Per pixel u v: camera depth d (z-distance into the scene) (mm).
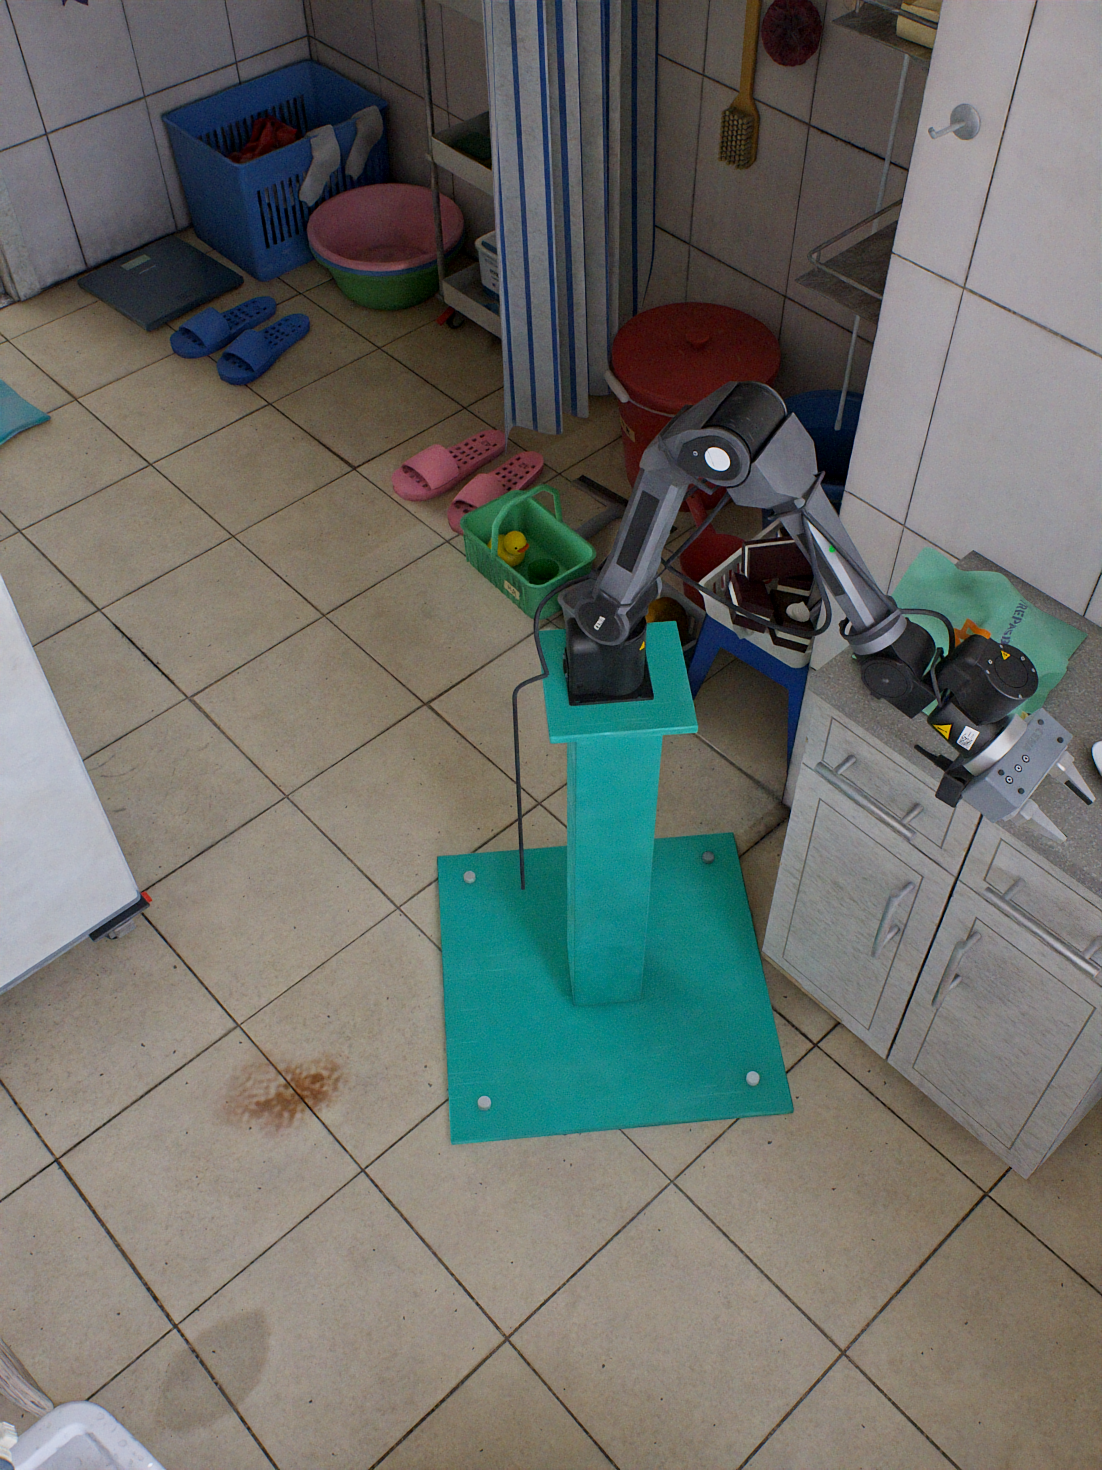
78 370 3063
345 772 2332
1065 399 1445
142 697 2443
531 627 2548
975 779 1298
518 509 2668
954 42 1324
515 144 2251
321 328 3162
